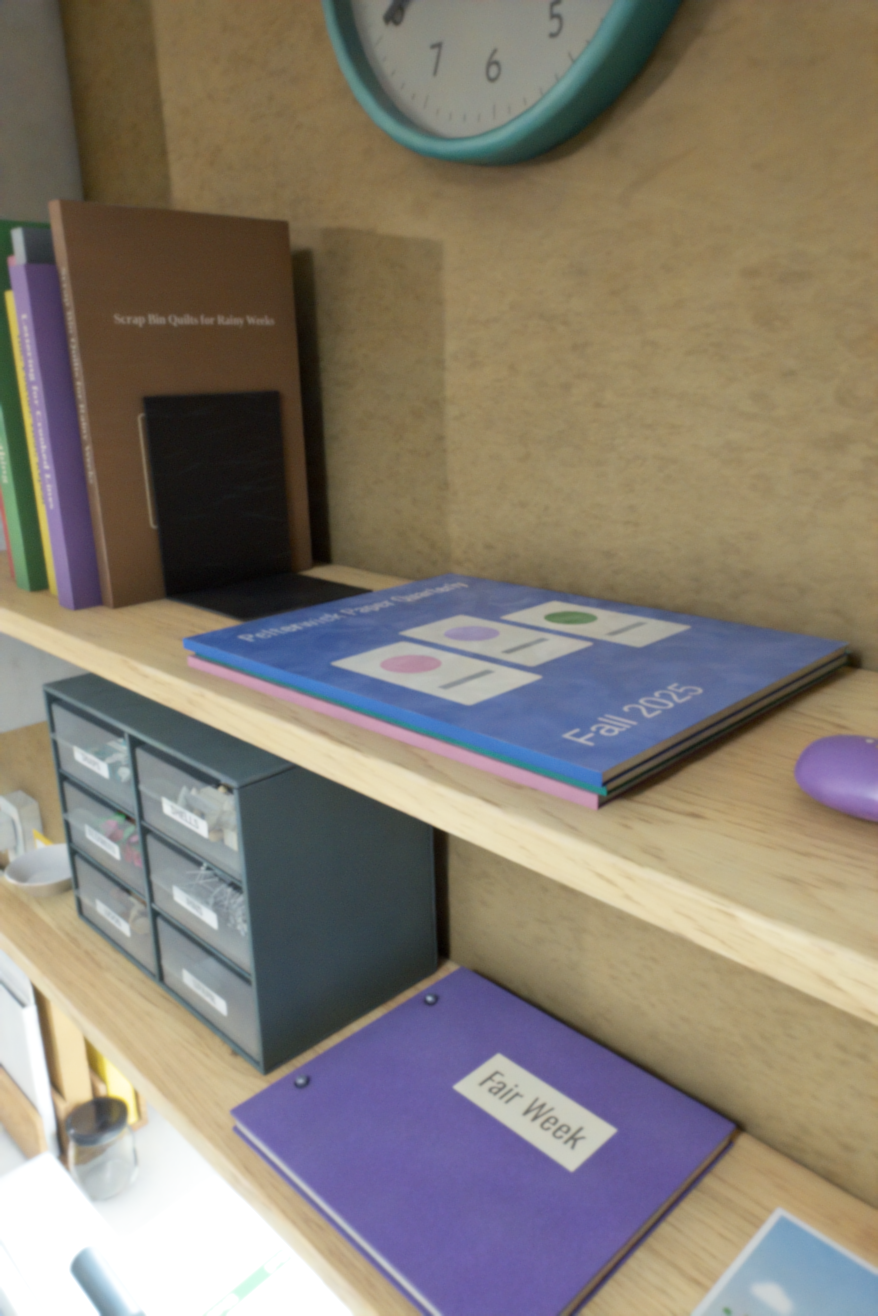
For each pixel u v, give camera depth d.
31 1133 1.087
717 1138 0.598
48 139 0.935
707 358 0.526
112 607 0.669
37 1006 1.103
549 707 0.406
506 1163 0.584
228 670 0.509
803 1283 0.522
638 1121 0.613
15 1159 1.124
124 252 0.629
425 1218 0.548
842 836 0.329
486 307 0.628
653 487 0.568
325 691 0.445
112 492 0.653
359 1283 0.529
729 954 0.294
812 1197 0.575
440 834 0.784
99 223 0.614
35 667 1.022
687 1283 0.524
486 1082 0.649
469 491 0.676
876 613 0.491
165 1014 0.752
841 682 0.481
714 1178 0.589
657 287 0.538
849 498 0.488
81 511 0.658
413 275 0.669
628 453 0.575
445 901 0.799
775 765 0.387
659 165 0.521
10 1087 1.116
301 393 0.787
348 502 0.775
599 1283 0.522
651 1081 0.646
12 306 0.657
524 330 0.610
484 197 0.610
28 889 0.912
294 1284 0.961
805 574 0.513
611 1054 0.672
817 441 0.493
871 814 0.327
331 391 0.759
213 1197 1.064
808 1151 0.594
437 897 0.806
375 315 0.705
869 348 0.465
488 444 0.653
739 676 0.438
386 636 0.518
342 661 0.477
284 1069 0.690
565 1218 0.546
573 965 0.707
